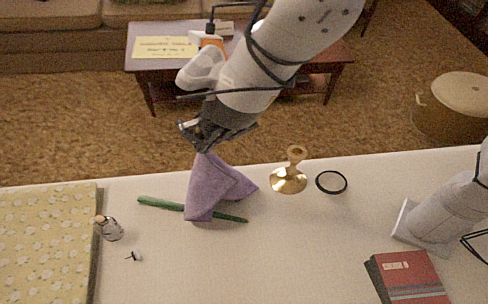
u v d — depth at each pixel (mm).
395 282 608
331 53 1711
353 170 836
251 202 758
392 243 713
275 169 823
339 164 846
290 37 293
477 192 517
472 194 526
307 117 1977
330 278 656
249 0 2007
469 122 1674
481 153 518
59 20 1801
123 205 733
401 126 1973
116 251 666
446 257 686
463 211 568
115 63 2086
